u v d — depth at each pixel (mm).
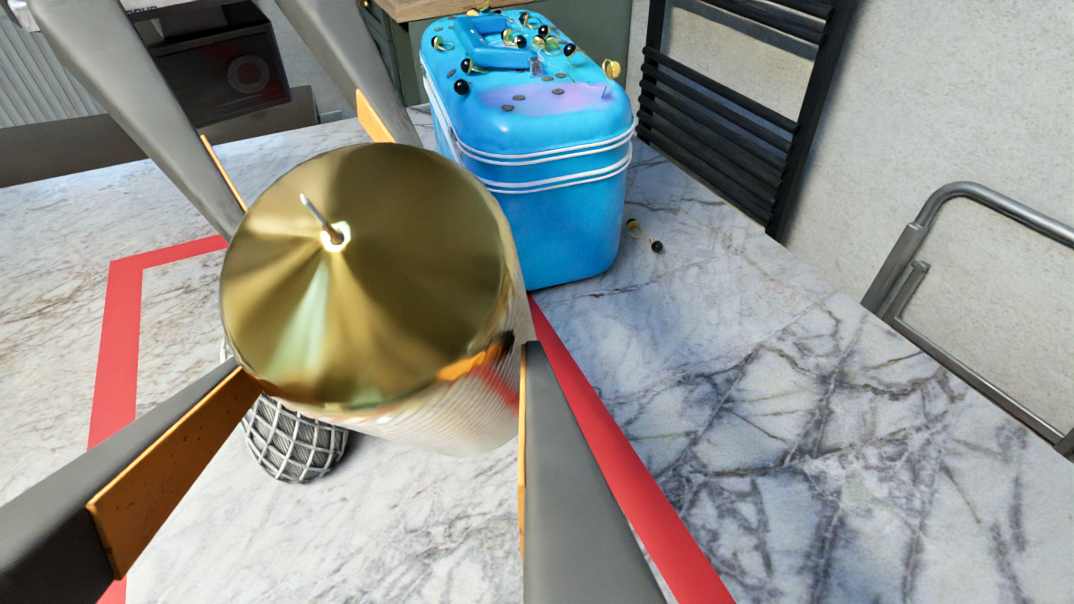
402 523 455
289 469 460
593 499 85
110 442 103
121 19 190
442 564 430
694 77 1278
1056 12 766
